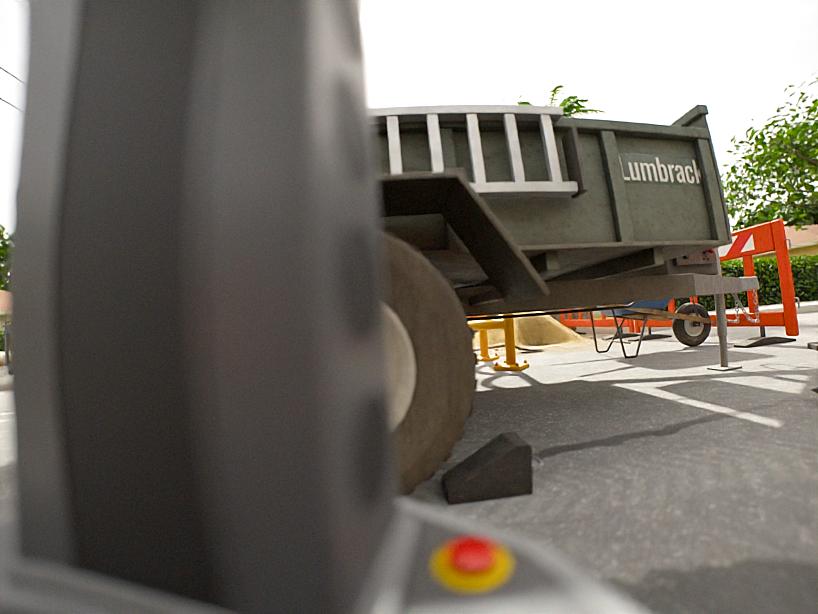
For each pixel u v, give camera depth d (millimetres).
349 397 157
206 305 144
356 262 184
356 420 162
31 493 170
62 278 168
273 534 133
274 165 140
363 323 187
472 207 716
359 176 203
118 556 152
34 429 170
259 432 136
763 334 2195
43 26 189
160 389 147
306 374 132
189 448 143
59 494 164
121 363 154
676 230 975
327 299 141
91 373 159
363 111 226
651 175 985
